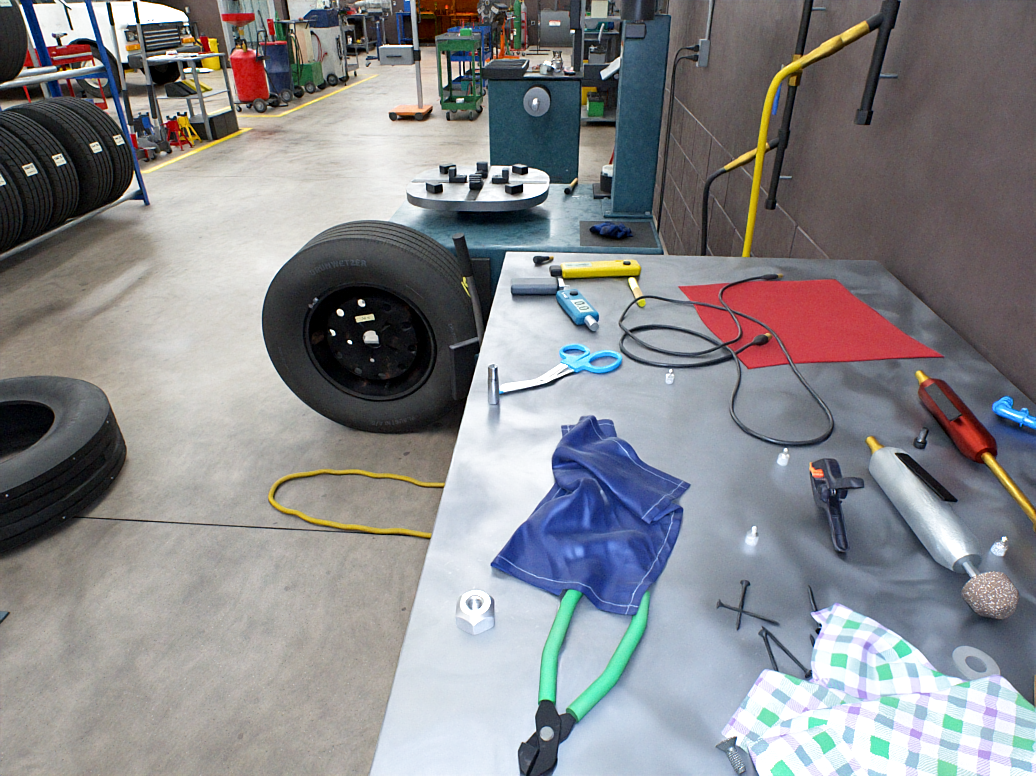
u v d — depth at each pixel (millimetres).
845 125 1400
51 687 1436
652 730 437
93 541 1826
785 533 597
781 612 520
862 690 458
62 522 1845
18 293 3363
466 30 8296
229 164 5885
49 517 1809
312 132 7211
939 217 1032
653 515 606
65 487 1838
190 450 2193
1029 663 477
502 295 1066
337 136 6994
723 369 856
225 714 1385
